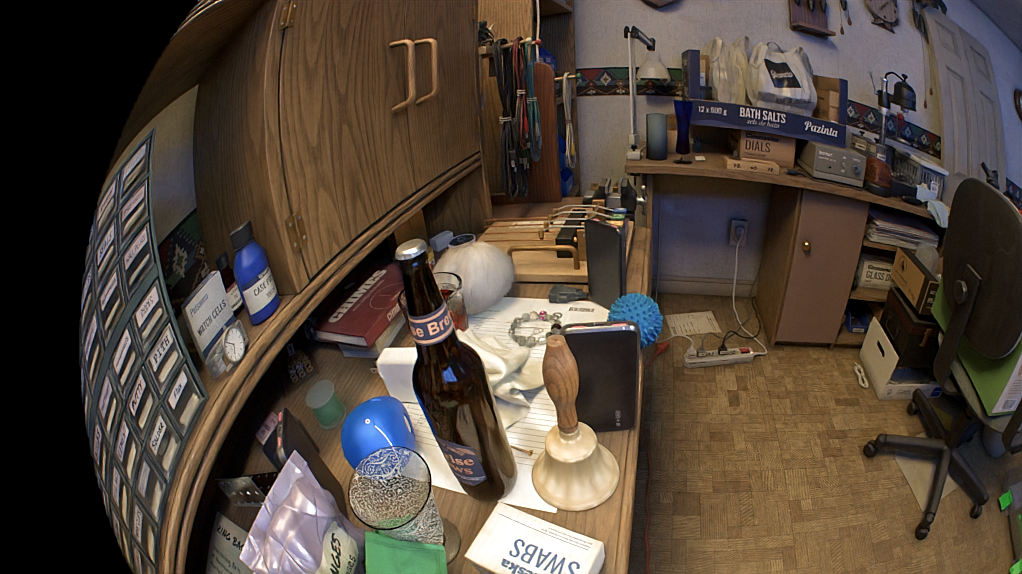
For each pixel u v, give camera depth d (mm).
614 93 1385
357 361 511
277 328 273
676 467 1173
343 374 489
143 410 84
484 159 747
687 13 1125
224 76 121
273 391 452
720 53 1125
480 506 347
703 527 1008
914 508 928
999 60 599
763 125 1108
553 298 600
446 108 552
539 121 818
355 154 358
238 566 200
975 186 537
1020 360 484
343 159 338
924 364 1215
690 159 1217
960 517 832
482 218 819
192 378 166
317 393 397
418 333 244
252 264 239
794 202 1247
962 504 870
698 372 1494
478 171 753
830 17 989
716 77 1174
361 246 411
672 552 954
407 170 485
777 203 1450
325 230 336
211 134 168
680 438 1259
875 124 1266
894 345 1263
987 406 603
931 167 1076
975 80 800
